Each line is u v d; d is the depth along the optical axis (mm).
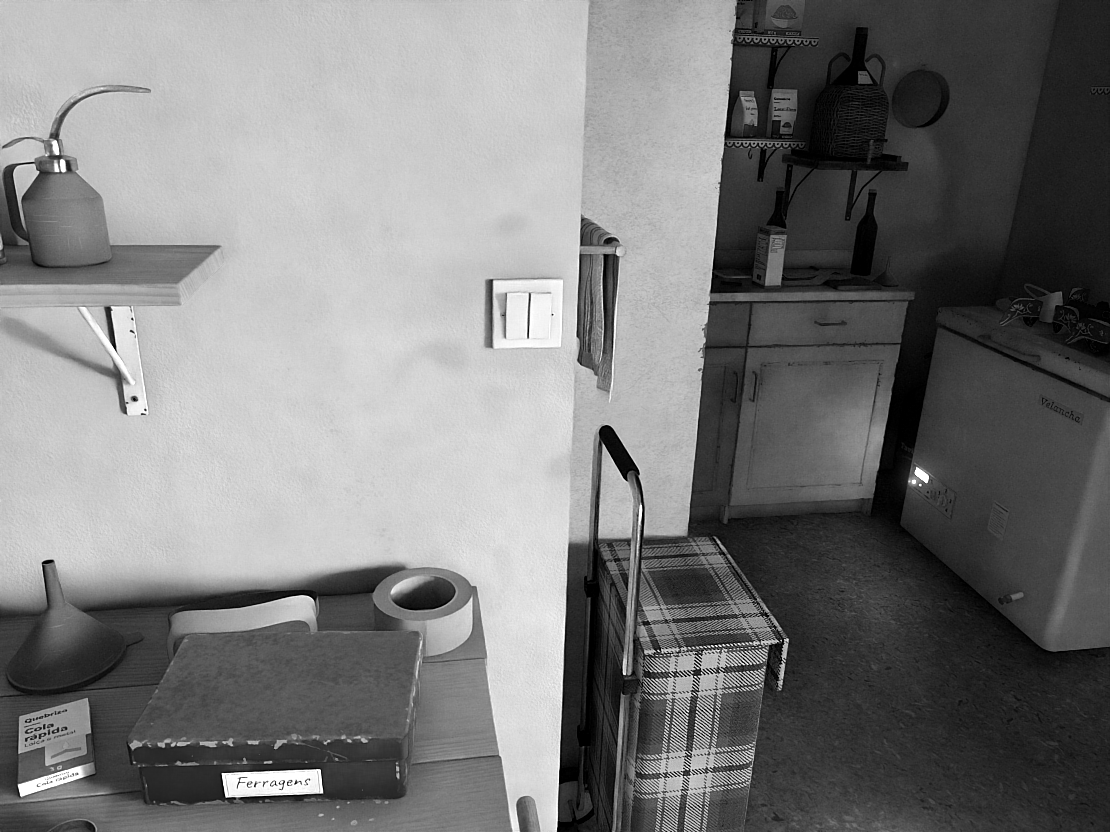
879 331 2993
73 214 768
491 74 903
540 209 962
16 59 826
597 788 1675
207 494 1013
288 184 907
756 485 3130
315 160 904
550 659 1181
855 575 2870
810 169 3181
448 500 1069
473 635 1011
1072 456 2319
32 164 860
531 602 1143
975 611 2687
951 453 2839
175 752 733
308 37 862
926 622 2621
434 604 1056
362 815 756
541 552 1119
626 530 1664
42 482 975
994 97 3204
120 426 967
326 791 764
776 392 3009
